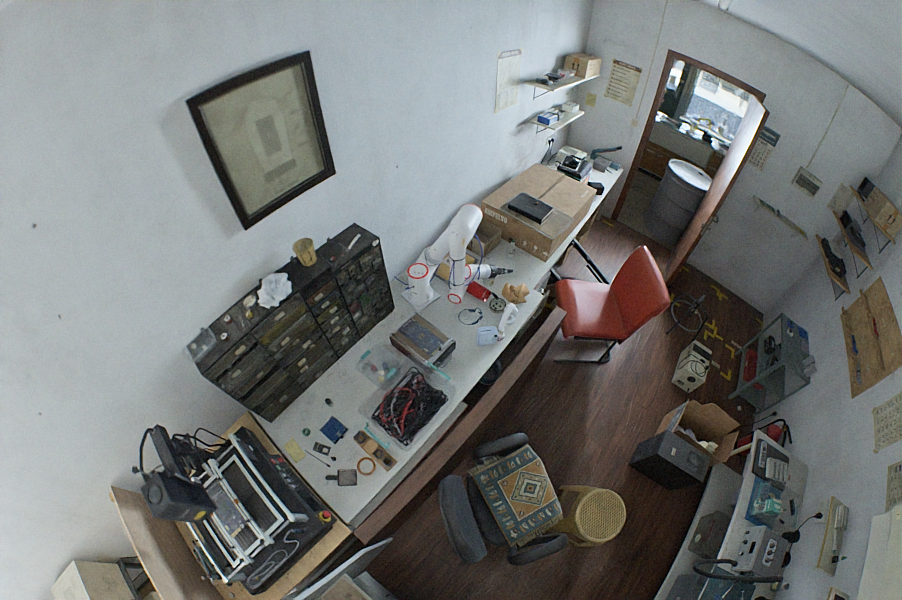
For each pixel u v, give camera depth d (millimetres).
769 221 2127
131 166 586
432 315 1833
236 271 1091
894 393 568
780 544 745
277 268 1257
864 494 506
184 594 702
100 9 263
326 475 1287
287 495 1122
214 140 749
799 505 921
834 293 1408
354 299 1529
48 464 537
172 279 870
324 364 1613
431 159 1682
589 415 2172
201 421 1241
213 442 1363
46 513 502
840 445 861
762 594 685
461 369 1629
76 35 254
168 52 492
